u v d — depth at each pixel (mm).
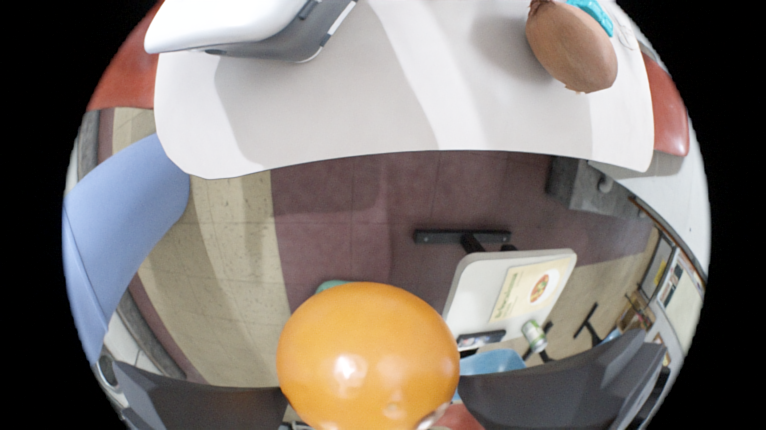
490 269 591
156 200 540
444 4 96
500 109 136
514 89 129
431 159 906
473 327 701
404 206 984
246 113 118
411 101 130
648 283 1935
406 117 135
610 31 52
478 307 656
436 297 1249
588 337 2304
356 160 873
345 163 873
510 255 597
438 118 137
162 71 76
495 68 121
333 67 114
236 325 1198
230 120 117
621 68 102
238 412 50
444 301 1274
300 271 1066
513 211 1065
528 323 737
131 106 175
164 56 69
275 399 76
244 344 1289
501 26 104
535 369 55
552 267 631
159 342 1265
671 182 264
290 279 1081
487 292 631
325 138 135
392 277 1145
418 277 1166
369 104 128
